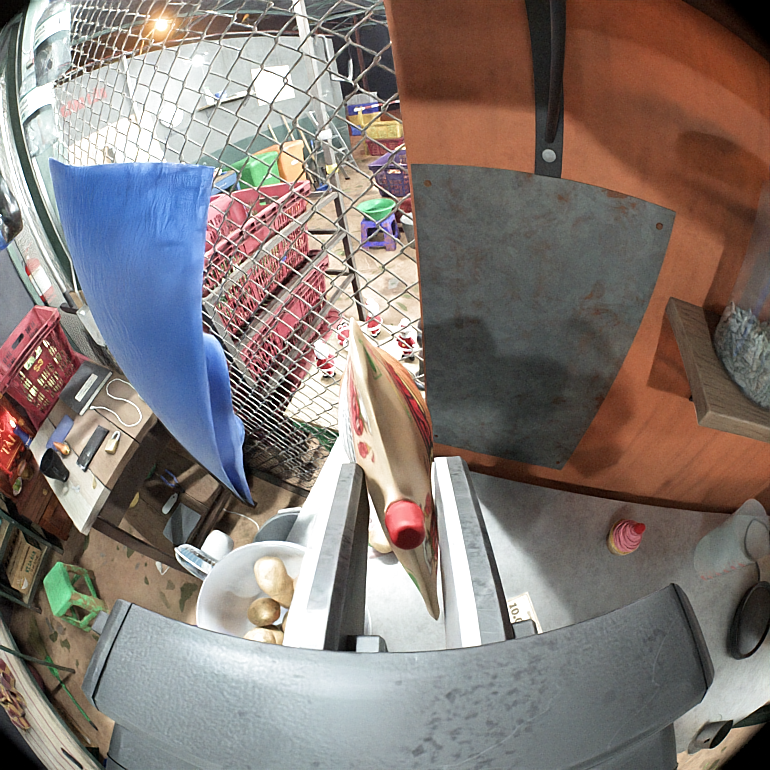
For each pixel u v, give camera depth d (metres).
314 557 0.062
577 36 0.116
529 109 0.192
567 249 0.274
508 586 0.434
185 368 0.489
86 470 0.716
